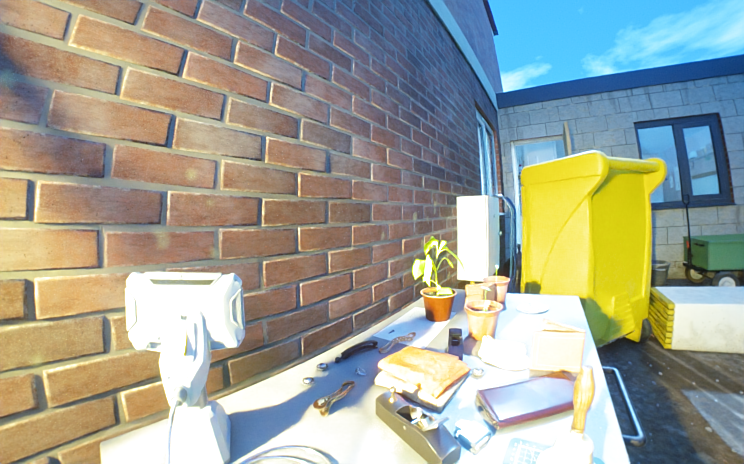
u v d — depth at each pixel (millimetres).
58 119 280
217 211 516
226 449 242
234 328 309
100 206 332
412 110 1310
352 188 889
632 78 2631
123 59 363
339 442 299
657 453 514
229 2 544
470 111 2350
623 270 1217
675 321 1062
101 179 338
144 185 400
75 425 233
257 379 531
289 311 640
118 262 347
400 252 1112
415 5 1541
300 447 279
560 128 3283
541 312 731
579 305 729
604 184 1245
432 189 1434
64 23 275
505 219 3682
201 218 485
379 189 1015
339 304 789
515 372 444
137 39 380
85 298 293
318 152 773
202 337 281
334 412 369
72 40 288
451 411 359
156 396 346
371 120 1009
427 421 286
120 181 365
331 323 755
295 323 648
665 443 536
